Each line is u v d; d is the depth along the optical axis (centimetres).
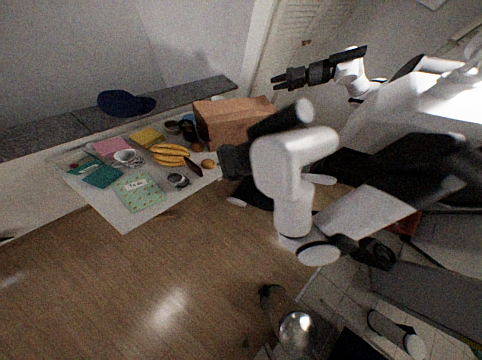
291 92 156.8
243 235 129.3
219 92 87.8
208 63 96.2
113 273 100.4
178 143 73.5
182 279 107.3
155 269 106.3
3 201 64.8
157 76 148.0
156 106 73.0
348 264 139.3
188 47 96.9
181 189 64.4
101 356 84.7
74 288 93.5
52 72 102.3
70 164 58.7
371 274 138.5
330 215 27.6
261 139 15.3
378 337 119.5
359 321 121.3
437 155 18.6
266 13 63.5
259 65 88.1
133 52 119.9
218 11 67.7
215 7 67.3
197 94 82.6
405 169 21.2
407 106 26.2
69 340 84.5
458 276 104.5
